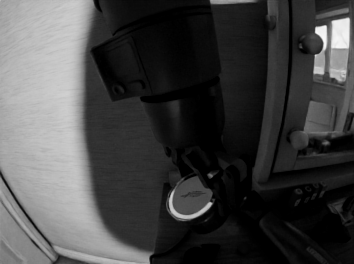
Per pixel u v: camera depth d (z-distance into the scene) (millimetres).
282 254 191
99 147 445
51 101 391
